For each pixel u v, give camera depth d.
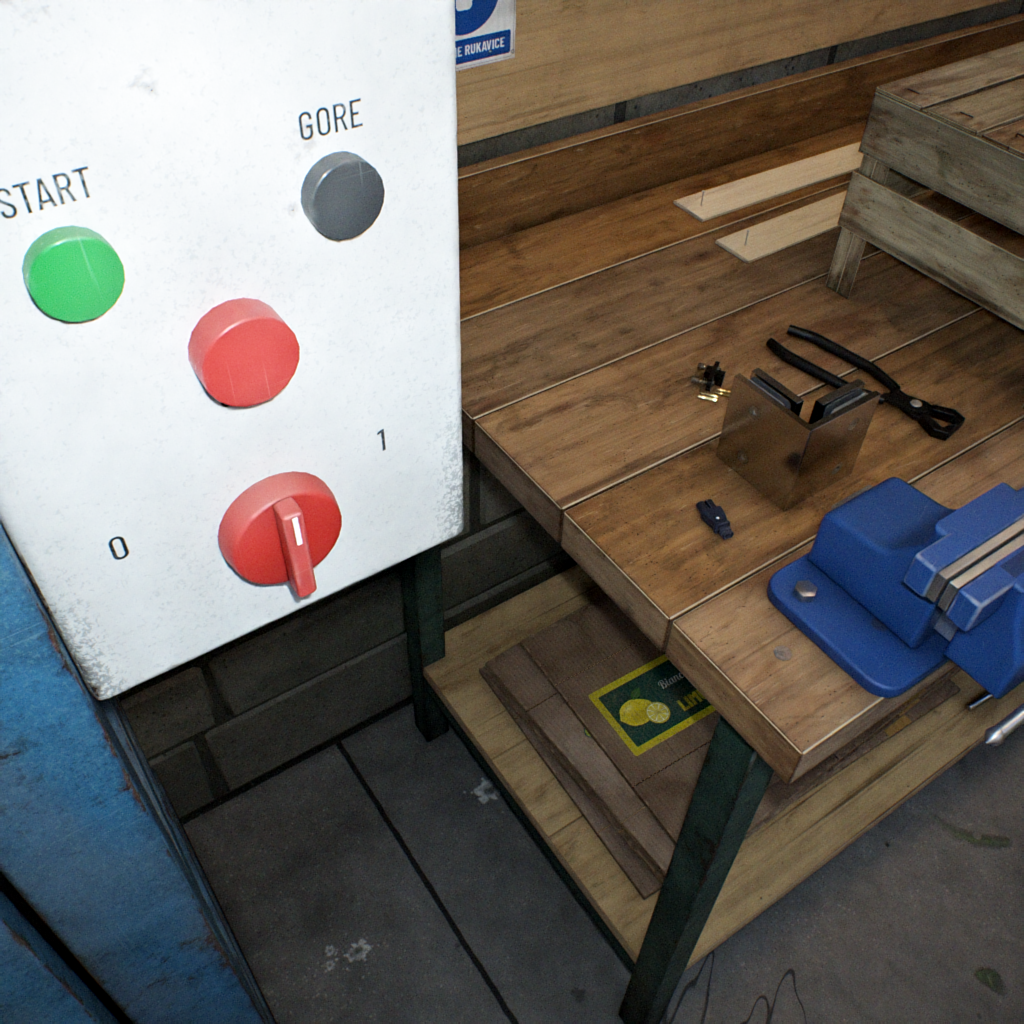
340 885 1.472
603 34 1.026
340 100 0.303
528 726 1.396
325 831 1.533
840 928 1.440
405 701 1.940
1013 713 0.619
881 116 0.909
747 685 0.690
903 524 0.702
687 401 0.913
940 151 0.873
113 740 0.430
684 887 0.977
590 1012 1.352
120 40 0.255
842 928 1.440
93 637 0.384
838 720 0.671
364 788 1.587
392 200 0.337
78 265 0.279
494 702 1.448
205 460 0.361
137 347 0.316
